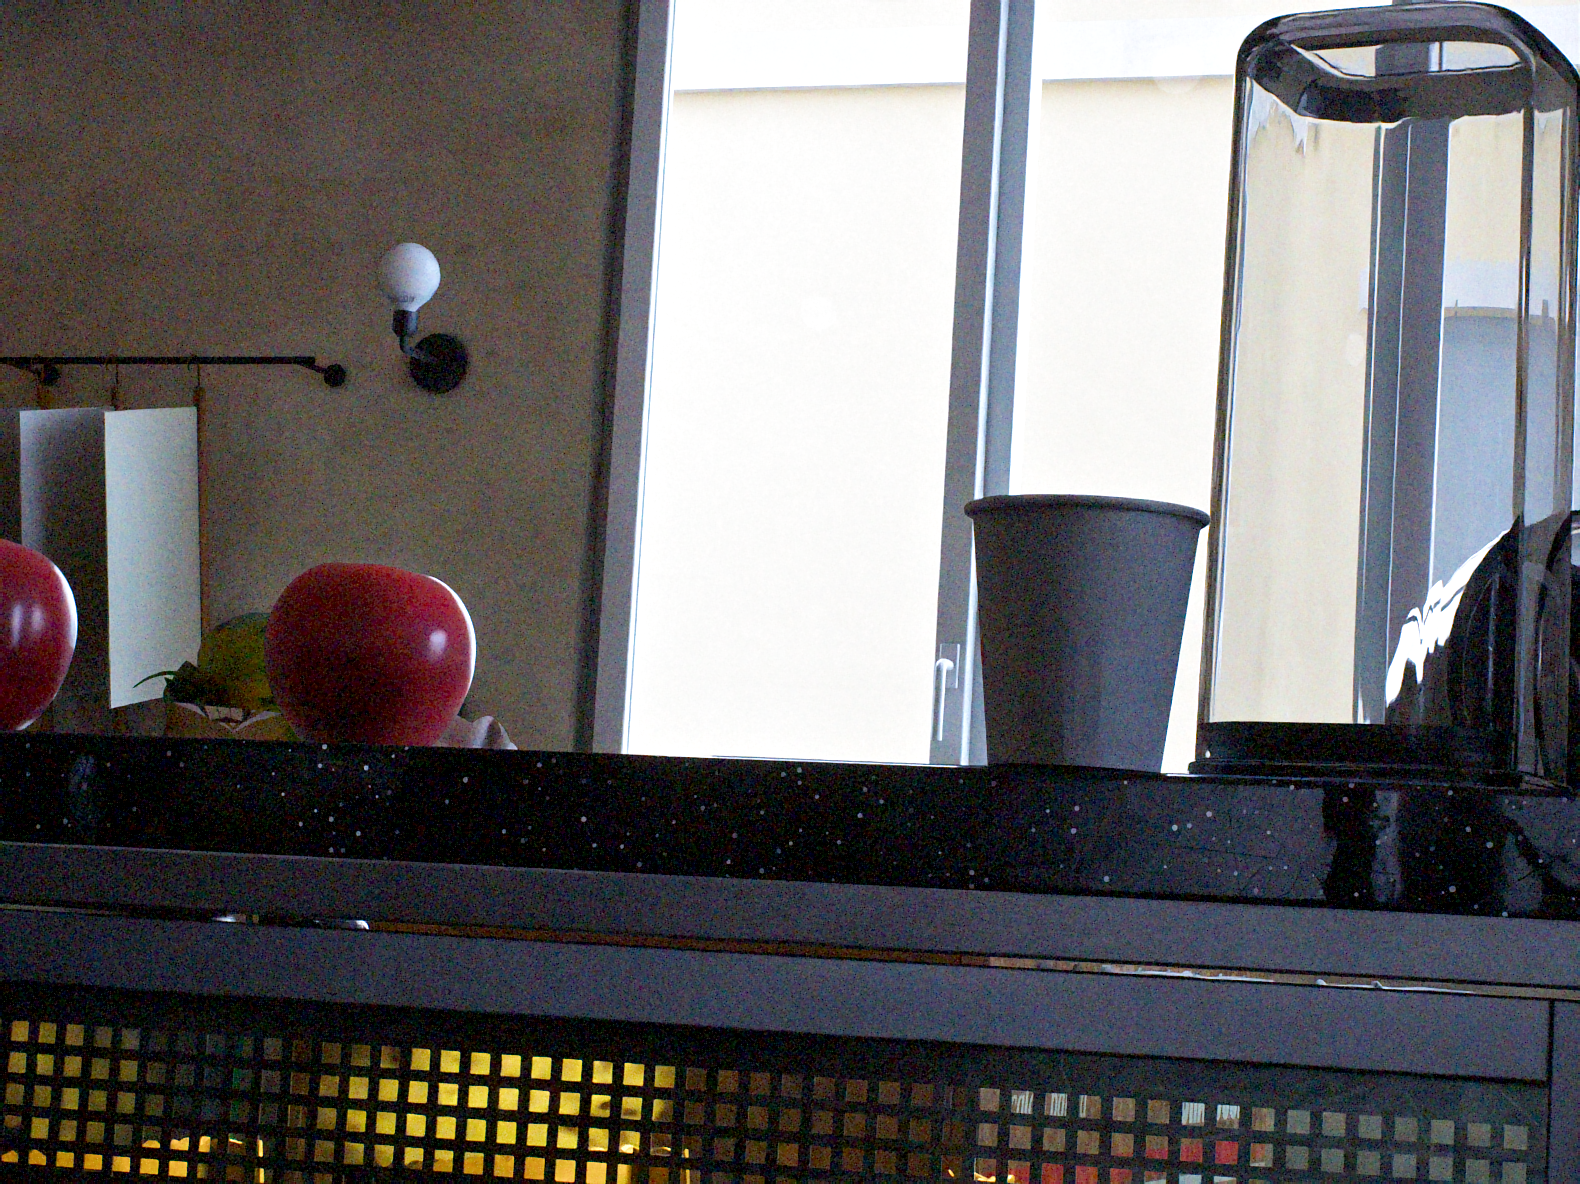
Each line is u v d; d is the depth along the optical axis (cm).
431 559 531.8
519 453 529.1
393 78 543.3
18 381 558.9
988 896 95.4
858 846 100.2
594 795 103.1
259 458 543.3
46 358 540.8
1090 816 98.1
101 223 557.3
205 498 535.8
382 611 119.5
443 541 531.5
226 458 545.2
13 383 559.2
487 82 537.9
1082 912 94.5
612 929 98.9
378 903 101.3
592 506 527.9
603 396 531.0
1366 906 95.4
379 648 119.2
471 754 104.5
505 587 527.3
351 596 119.7
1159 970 412.1
